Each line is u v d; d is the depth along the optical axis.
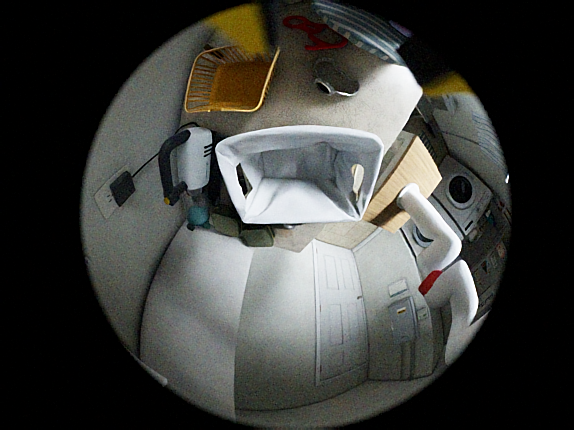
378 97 0.156
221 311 0.286
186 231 0.401
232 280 0.383
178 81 0.079
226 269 0.400
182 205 0.390
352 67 0.117
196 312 0.236
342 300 1.369
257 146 0.170
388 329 0.827
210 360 0.133
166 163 0.122
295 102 0.193
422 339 0.340
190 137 0.152
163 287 0.213
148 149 0.125
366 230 1.813
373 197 0.399
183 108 0.156
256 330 0.788
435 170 0.272
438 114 0.393
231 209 0.370
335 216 0.219
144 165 0.126
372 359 0.659
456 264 0.110
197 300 0.267
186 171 0.191
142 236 0.171
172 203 0.175
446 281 0.116
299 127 0.122
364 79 0.133
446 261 0.150
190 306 0.237
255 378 0.380
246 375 0.379
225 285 0.357
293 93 0.178
